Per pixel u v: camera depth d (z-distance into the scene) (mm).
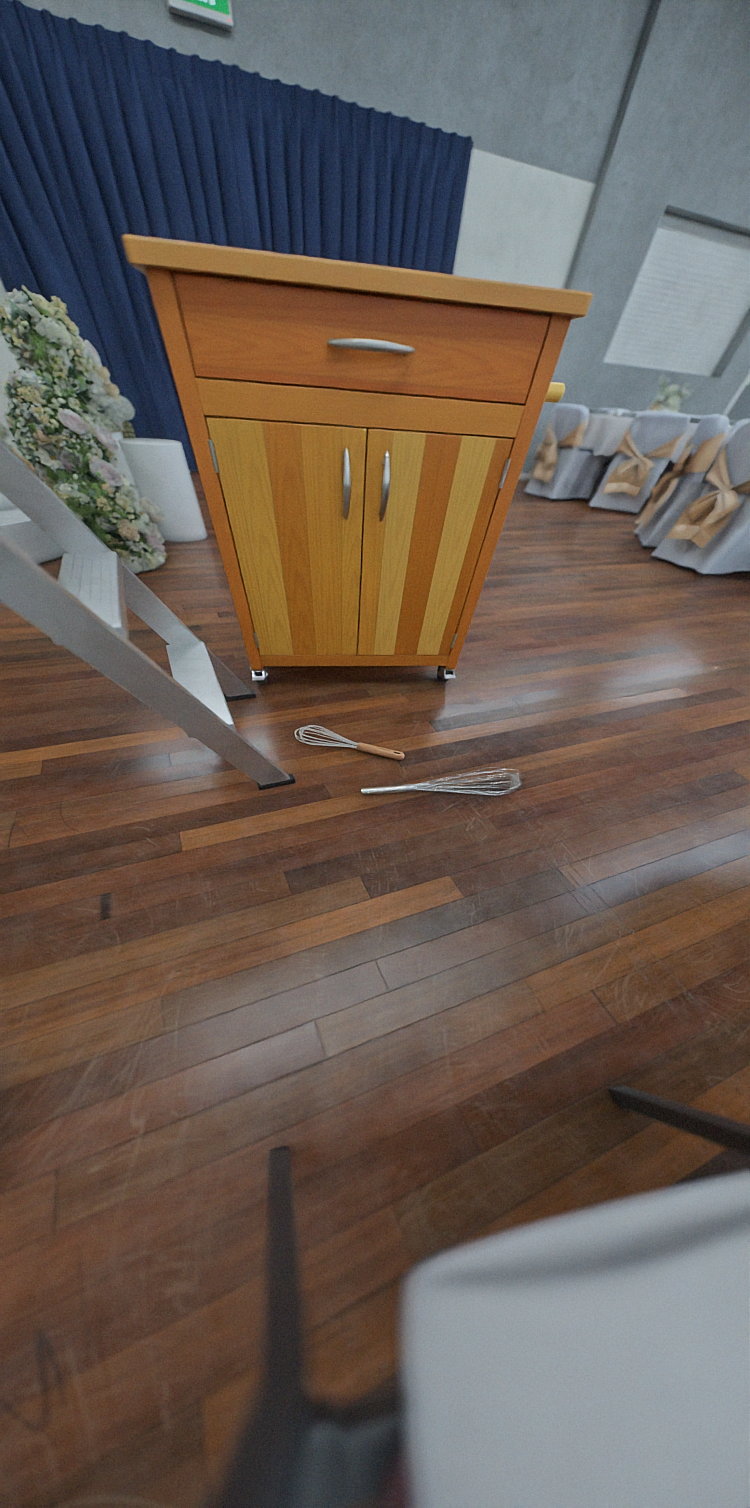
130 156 2448
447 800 934
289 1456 153
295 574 915
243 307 564
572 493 3968
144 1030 571
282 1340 199
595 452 3602
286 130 2546
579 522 3303
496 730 1144
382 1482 166
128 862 765
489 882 781
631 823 916
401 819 883
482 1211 464
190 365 609
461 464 757
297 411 668
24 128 2298
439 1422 142
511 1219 461
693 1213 194
